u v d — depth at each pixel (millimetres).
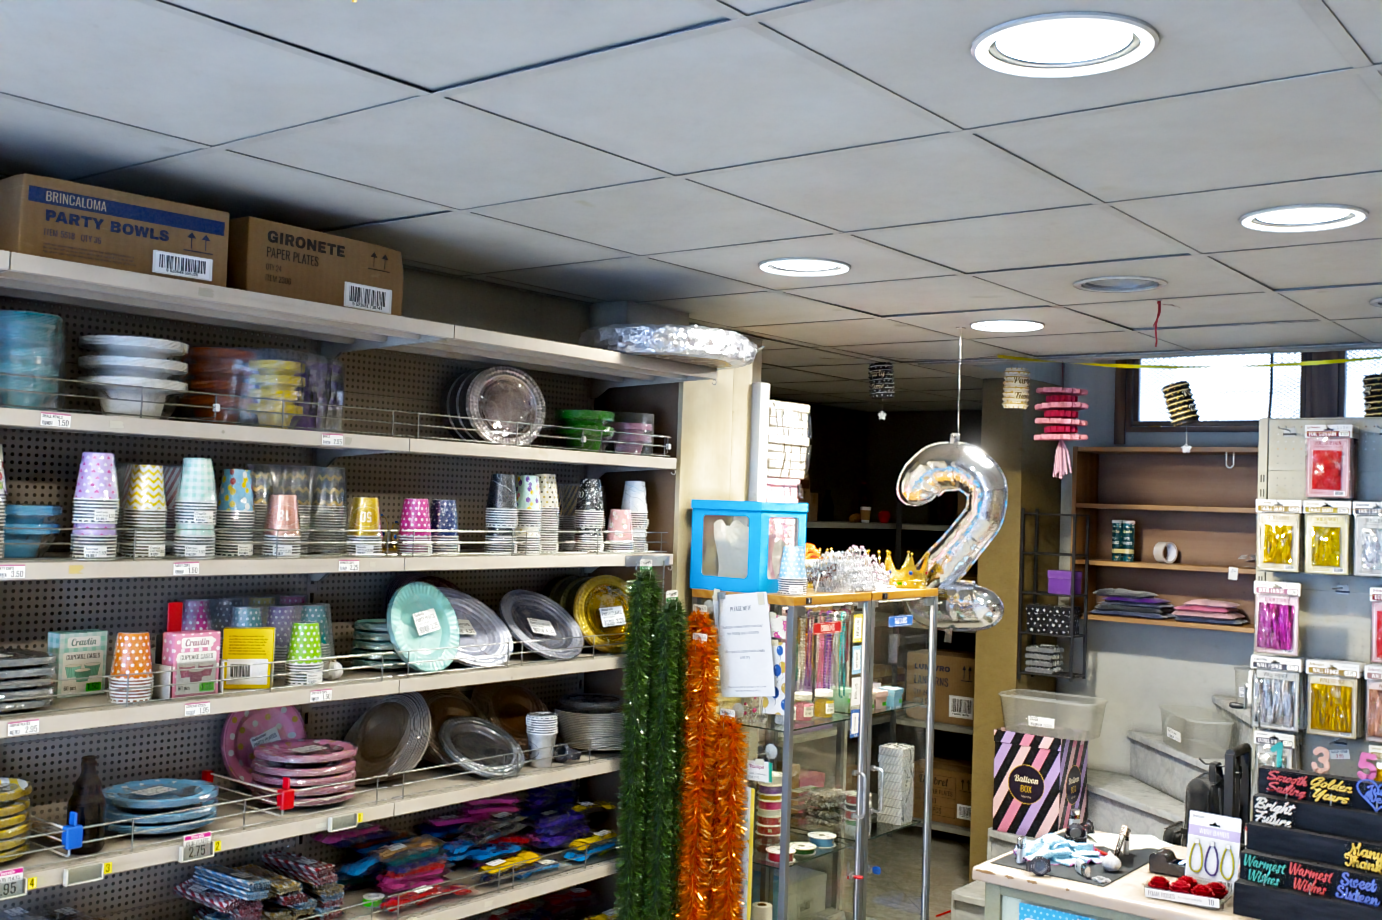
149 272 2556
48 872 2485
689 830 3734
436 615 3333
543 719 3569
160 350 2715
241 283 2761
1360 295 3599
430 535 3247
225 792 3164
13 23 1821
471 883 3477
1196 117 2066
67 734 2868
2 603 2759
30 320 2498
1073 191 2547
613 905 4039
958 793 7534
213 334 3134
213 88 2088
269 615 3079
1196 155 2277
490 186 2685
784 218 2889
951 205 2712
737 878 3730
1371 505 4301
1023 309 4034
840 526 7352
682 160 2430
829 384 6756
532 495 3529
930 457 4463
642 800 3712
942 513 8156
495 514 3437
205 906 3127
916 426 8296
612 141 2318
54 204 2424
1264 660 4483
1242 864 3399
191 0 1715
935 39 1758
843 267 3410
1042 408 5224
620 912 3695
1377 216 2674
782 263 3445
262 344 3238
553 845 3738
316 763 3043
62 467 2856
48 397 2651
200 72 2009
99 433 2786
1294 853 3371
